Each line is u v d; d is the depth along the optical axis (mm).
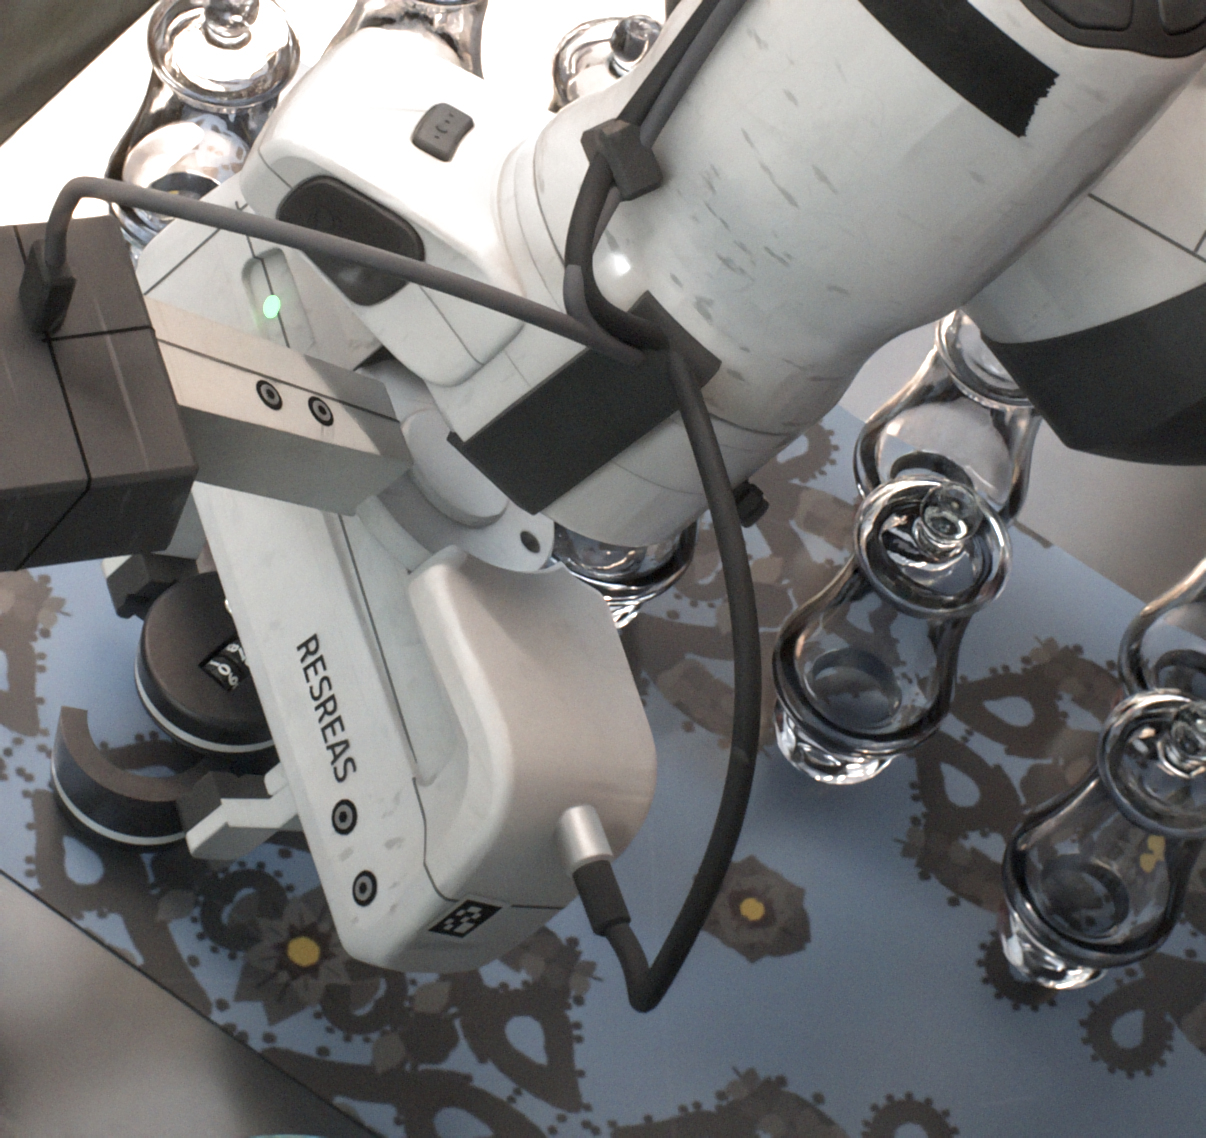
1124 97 692
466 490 807
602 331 713
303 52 1045
